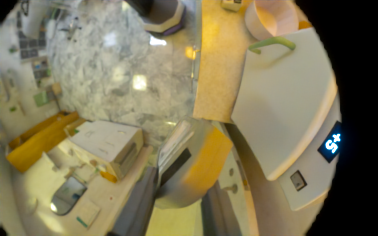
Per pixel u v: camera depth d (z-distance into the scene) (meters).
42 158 1.287
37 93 1.716
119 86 1.399
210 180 0.064
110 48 1.099
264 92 0.125
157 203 0.086
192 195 0.064
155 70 1.116
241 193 0.273
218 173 0.065
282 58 0.064
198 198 0.064
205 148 0.069
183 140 0.120
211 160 0.067
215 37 0.194
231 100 0.275
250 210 0.190
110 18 0.834
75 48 1.224
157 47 0.953
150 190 0.065
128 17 0.799
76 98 1.943
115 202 0.929
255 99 0.157
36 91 1.668
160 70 1.098
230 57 0.209
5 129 0.850
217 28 0.176
